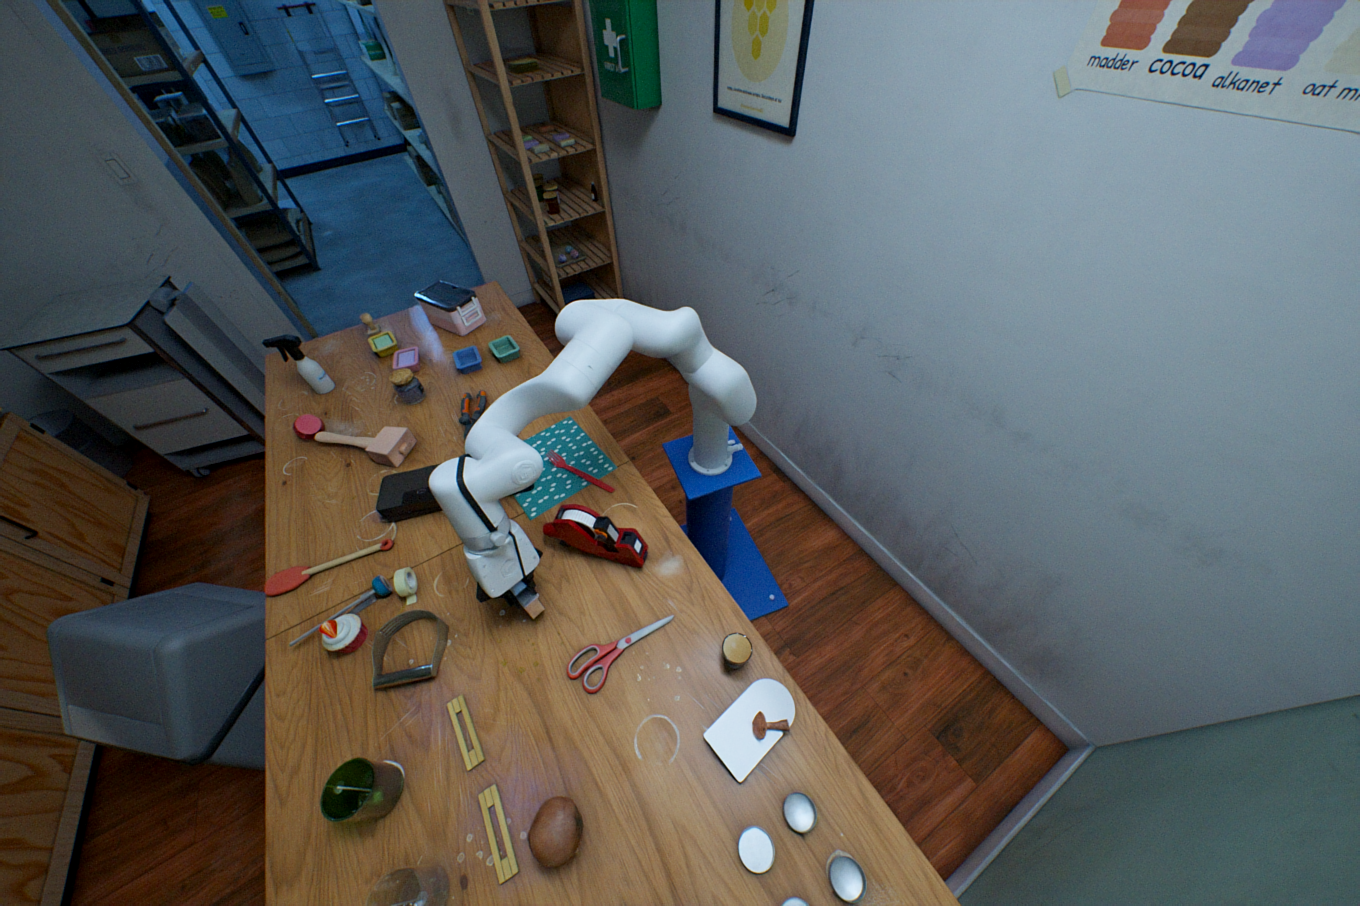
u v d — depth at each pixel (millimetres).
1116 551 1040
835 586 1784
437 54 2248
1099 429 963
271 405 1332
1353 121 573
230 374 2098
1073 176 823
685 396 2565
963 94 912
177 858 1363
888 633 1655
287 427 1263
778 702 718
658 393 2597
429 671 776
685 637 819
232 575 1992
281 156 5568
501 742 729
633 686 771
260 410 2229
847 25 1046
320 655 840
